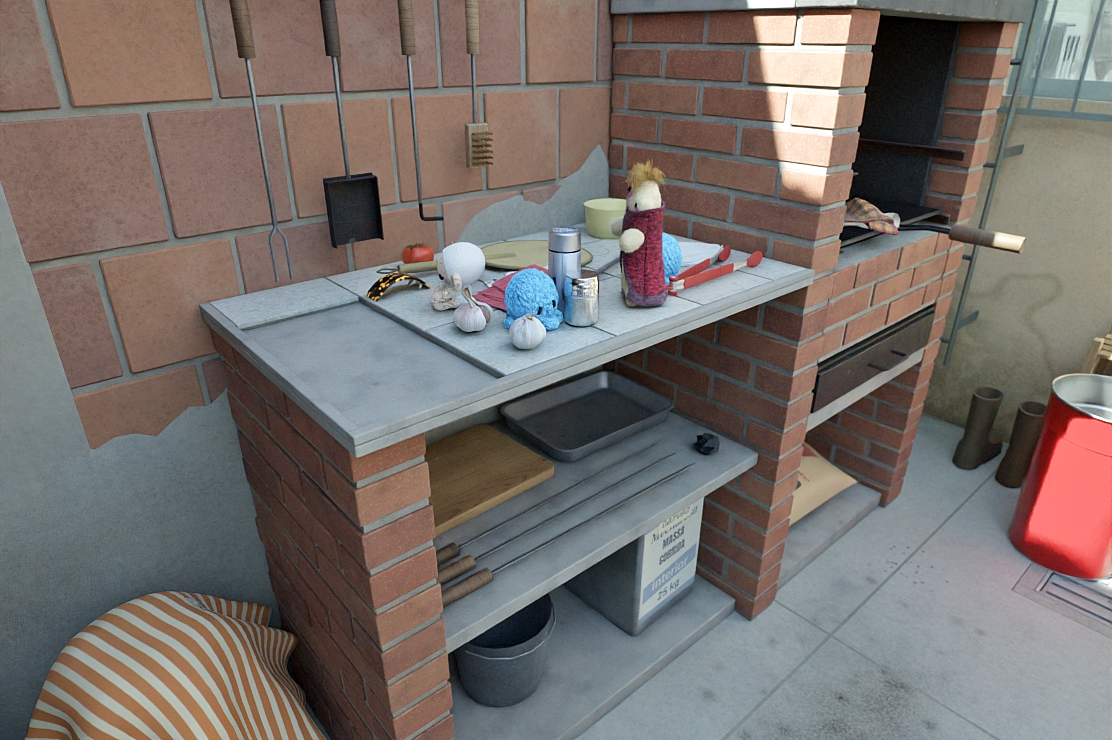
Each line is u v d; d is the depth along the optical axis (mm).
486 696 1407
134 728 932
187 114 1022
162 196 1044
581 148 1558
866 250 1525
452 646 1054
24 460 1026
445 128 1317
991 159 2241
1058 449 1766
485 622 1087
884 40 1706
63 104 926
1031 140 2141
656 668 1542
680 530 1575
